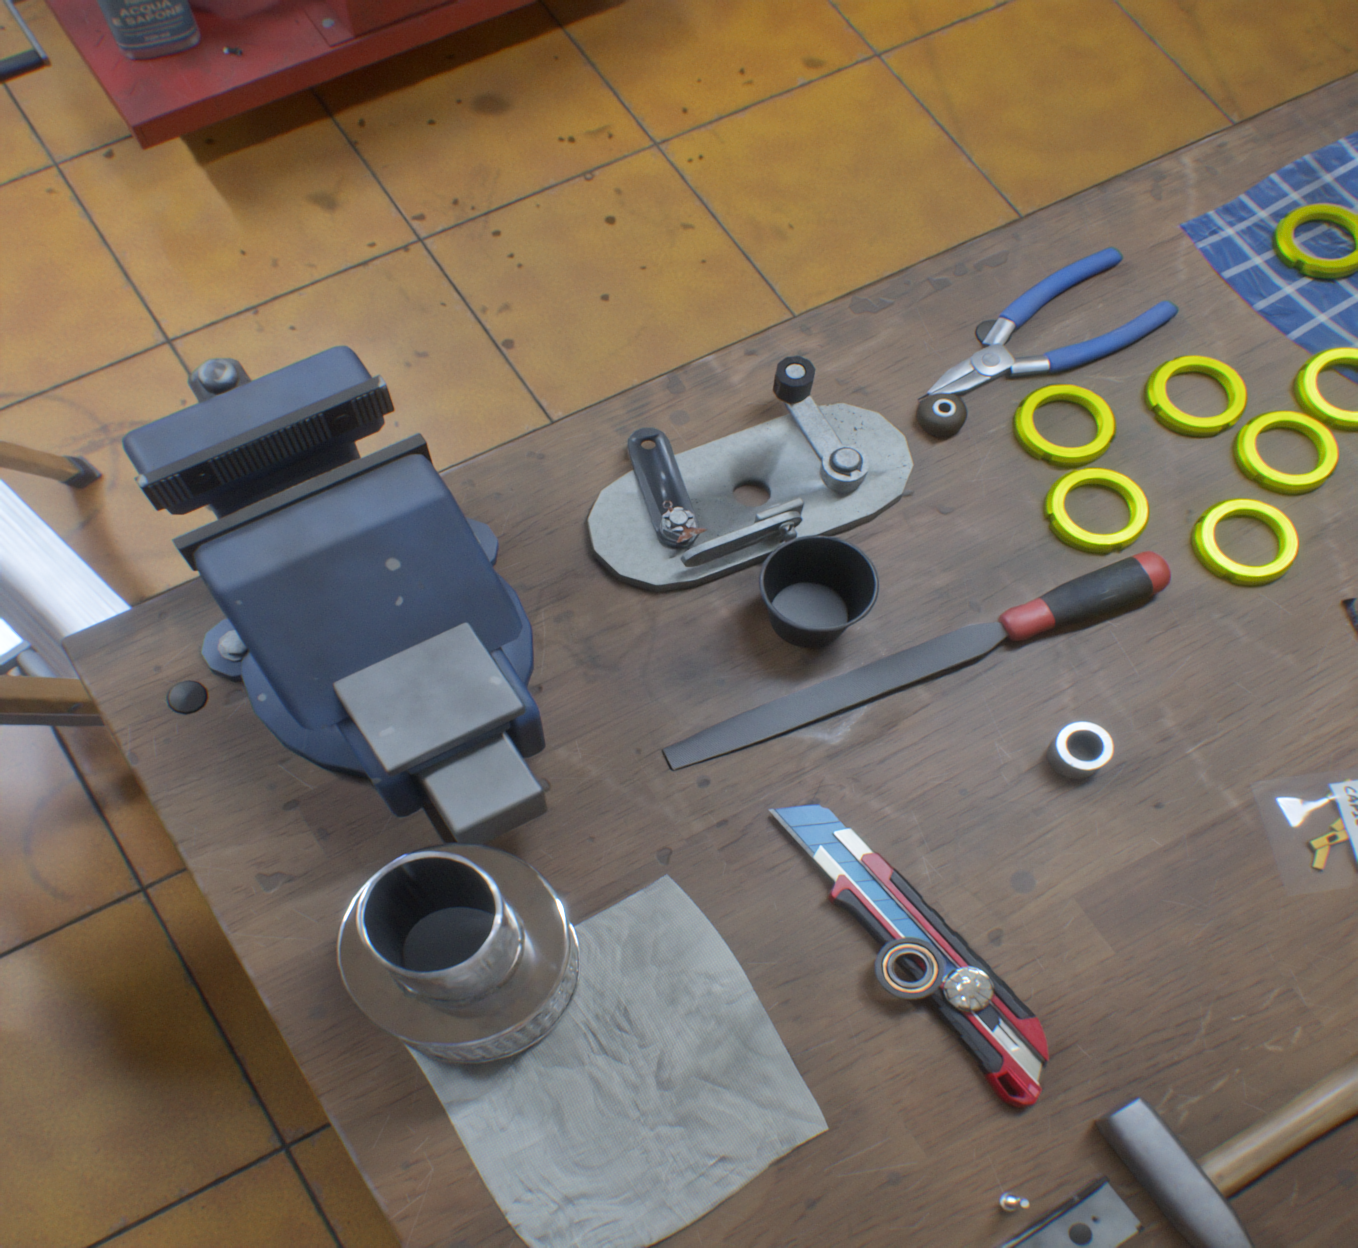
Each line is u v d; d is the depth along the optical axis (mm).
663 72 2187
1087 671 915
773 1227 798
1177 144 2163
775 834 874
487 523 941
